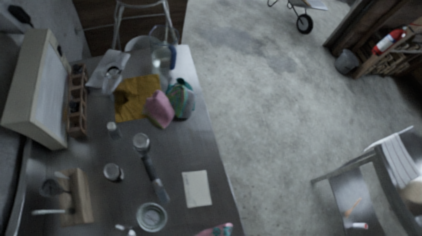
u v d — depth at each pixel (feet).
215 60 6.927
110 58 2.549
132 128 2.295
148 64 2.741
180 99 2.433
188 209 2.061
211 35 7.470
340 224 5.342
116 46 5.102
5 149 1.456
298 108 6.917
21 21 1.662
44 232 1.551
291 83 7.377
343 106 7.703
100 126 2.196
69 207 1.498
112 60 2.553
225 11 8.464
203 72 6.568
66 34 3.058
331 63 8.863
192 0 8.339
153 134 2.331
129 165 2.104
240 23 8.283
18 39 1.812
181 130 2.440
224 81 6.610
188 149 2.359
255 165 5.596
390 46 6.386
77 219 1.475
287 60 7.930
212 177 2.283
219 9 8.435
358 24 7.246
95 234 1.671
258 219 4.936
